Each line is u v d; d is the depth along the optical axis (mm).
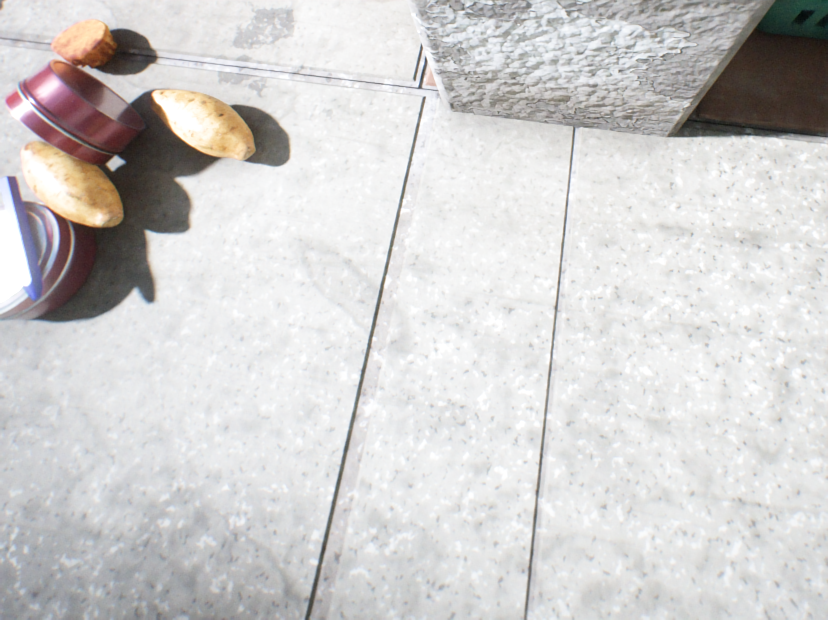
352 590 388
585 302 466
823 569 385
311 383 445
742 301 462
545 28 374
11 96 459
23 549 405
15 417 442
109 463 426
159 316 471
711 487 407
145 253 495
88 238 492
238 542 402
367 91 559
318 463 421
